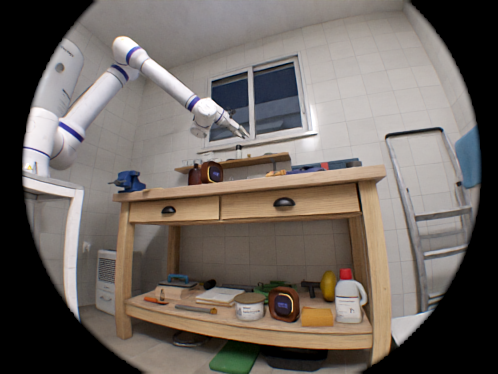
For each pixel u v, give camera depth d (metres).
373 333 0.650
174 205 1.090
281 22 1.792
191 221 1.046
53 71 0.997
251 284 1.385
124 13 1.567
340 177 0.800
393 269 1.131
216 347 0.995
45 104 0.962
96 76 1.760
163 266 1.646
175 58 2.161
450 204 1.105
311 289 1.079
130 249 1.159
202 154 1.815
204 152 1.717
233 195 0.992
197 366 0.810
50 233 1.249
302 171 1.076
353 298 0.764
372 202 0.777
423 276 0.897
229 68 1.989
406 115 1.336
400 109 1.360
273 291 0.899
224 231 1.554
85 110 0.887
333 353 0.871
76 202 0.638
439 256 0.921
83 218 1.536
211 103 0.979
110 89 0.975
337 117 1.501
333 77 1.597
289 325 0.780
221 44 2.021
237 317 0.872
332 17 1.725
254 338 0.797
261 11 1.681
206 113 0.954
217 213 0.995
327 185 0.879
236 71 1.957
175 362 0.826
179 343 0.988
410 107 1.339
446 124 1.224
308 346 0.724
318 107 1.572
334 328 0.717
